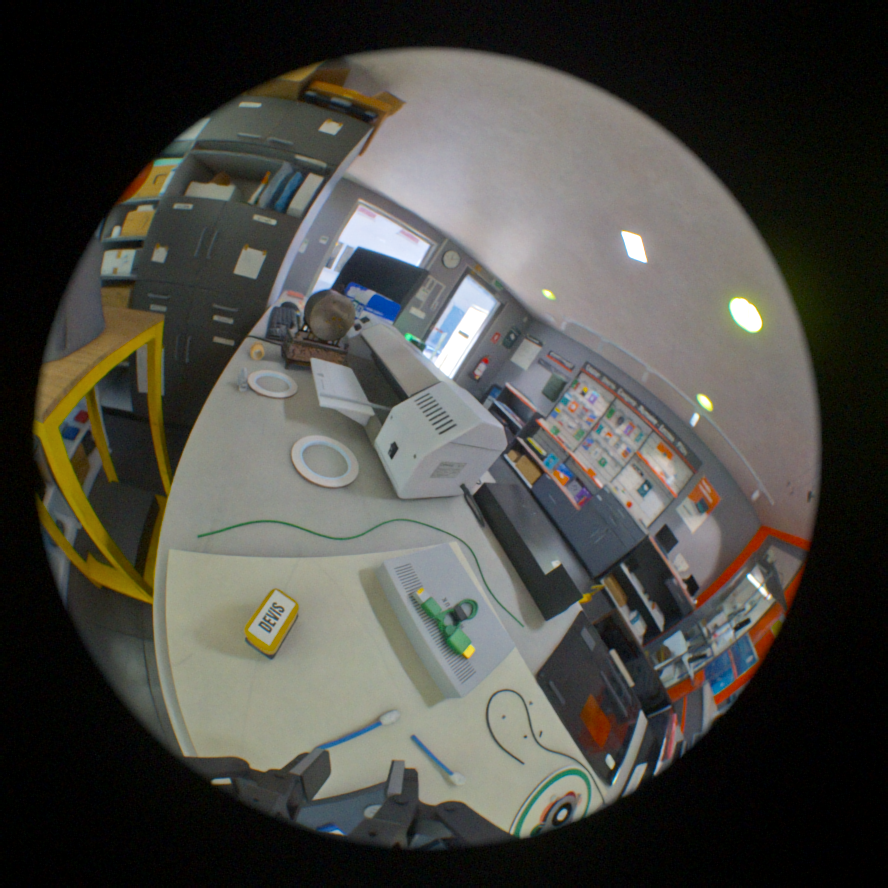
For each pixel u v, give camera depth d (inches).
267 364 17.78
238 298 29.29
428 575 9.26
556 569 12.61
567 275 59.66
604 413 104.53
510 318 139.79
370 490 13.94
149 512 17.86
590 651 10.75
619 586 82.08
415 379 15.94
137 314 8.79
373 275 36.99
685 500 66.24
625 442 94.63
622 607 73.72
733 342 16.72
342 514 11.49
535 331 145.05
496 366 164.51
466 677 6.04
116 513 12.53
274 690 3.61
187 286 21.47
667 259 19.68
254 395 14.00
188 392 33.90
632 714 5.51
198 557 5.15
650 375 72.18
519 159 21.14
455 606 8.57
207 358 32.65
